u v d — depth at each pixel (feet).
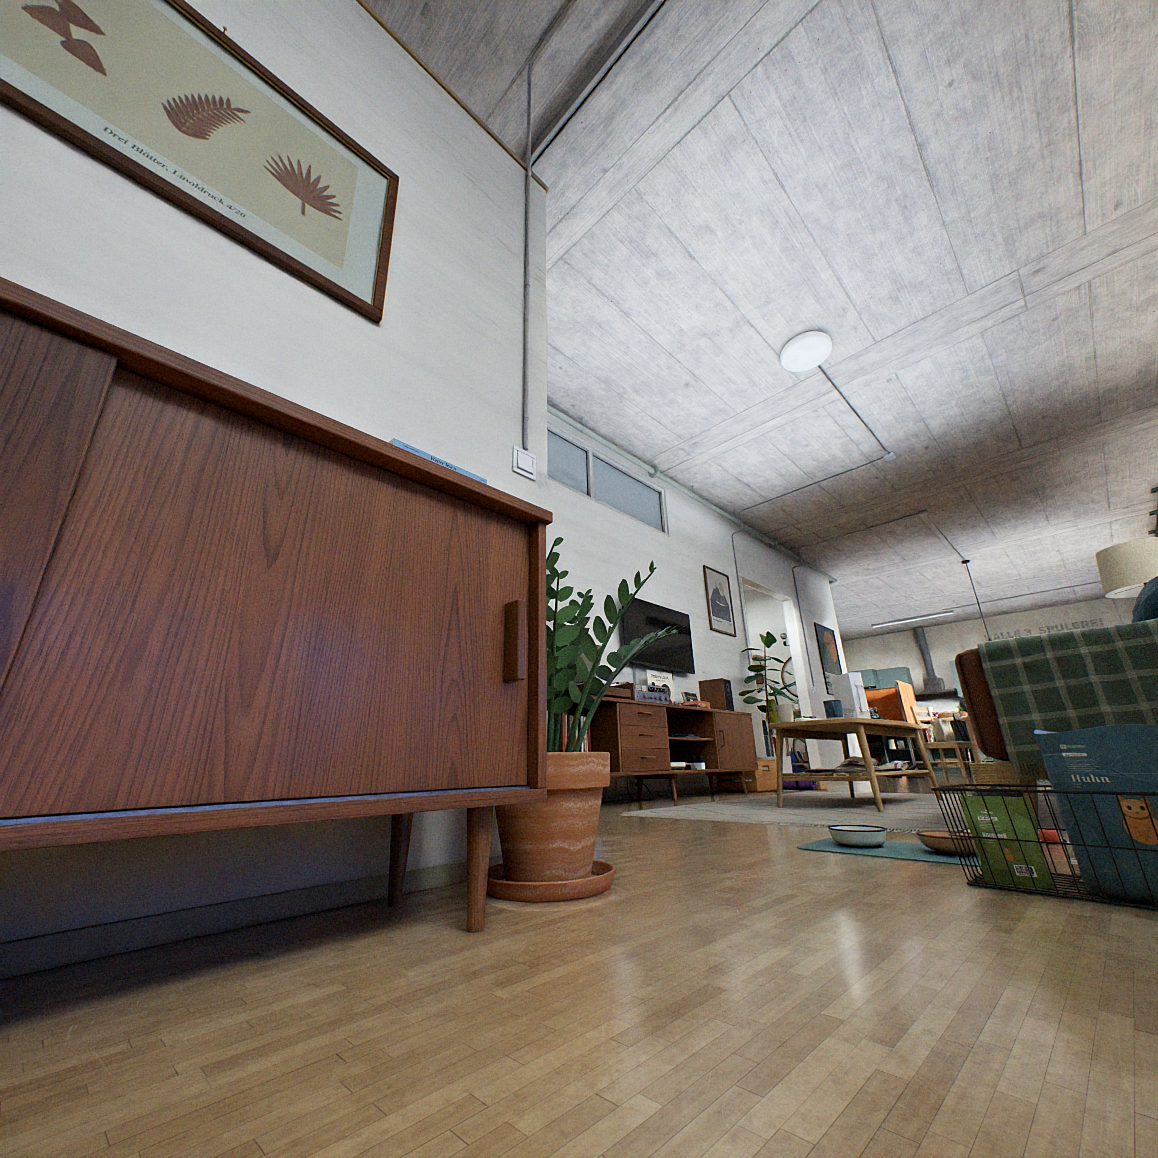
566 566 13.014
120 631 1.814
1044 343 12.603
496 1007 1.723
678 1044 1.471
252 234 3.721
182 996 1.916
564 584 12.791
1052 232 9.987
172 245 3.395
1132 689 5.100
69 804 1.630
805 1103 1.216
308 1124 1.193
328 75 4.718
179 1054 1.519
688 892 3.185
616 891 3.251
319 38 4.757
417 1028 1.603
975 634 36.797
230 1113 1.246
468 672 2.759
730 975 1.934
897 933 2.378
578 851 3.276
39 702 1.640
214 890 2.719
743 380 13.440
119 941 2.423
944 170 8.875
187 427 2.121
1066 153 8.727
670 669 14.604
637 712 10.963
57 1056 1.549
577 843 3.277
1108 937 2.323
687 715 13.546
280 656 2.141
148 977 2.117
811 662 22.809
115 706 1.757
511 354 5.532
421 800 2.320
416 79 5.581
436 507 2.887
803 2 6.914
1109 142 8.609
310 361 3.861
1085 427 15.846
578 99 7.599
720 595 18.320
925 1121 1.156
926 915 2.649
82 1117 1.265
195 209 3.498
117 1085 1.385
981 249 10.245
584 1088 1.284
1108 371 13.598
